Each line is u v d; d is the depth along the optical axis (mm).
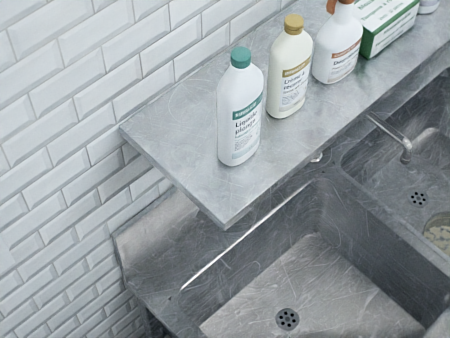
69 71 1236
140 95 1434
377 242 2082
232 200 1342
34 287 1615
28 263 1534
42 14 1106
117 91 1371
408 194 2415
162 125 1436
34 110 1236
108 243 1732
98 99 1345
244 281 2201
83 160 1437
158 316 1850
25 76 1167
